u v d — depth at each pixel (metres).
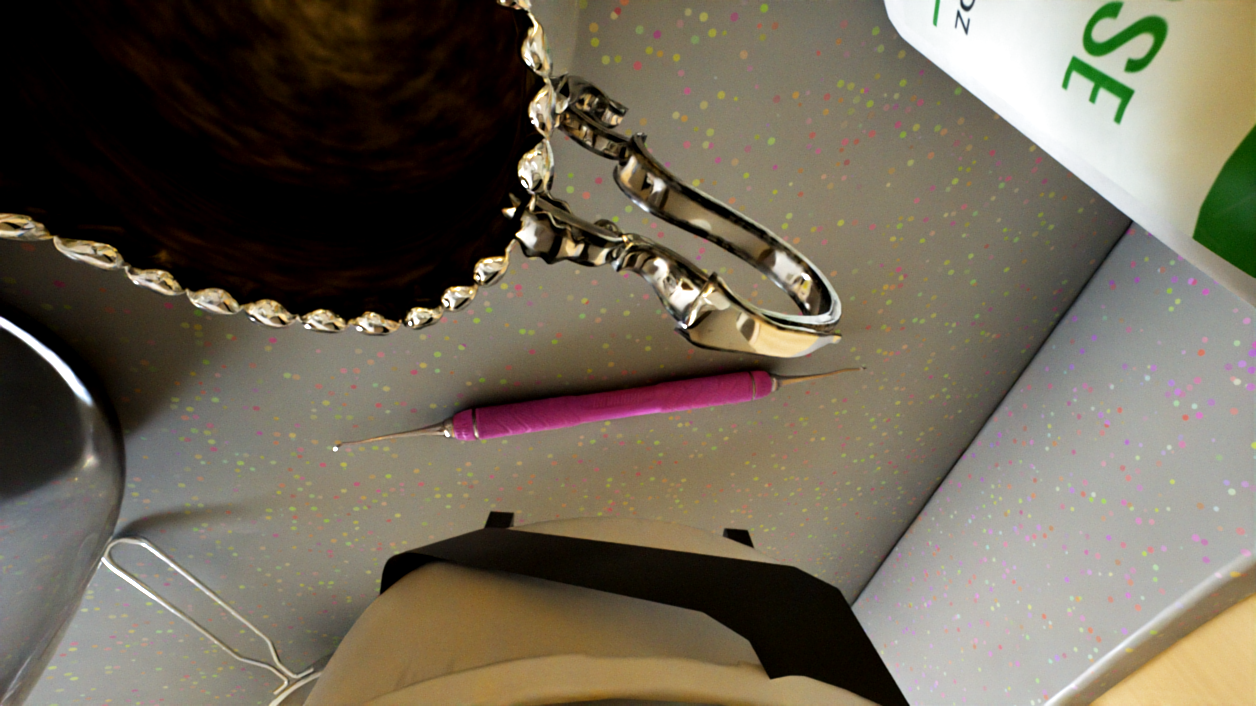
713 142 0.180
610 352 0.218
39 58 0.072
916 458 0.290
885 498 0.305
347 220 0.108
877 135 0.188
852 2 0.164
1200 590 0.205
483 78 0.117
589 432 0.240
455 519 0.255
